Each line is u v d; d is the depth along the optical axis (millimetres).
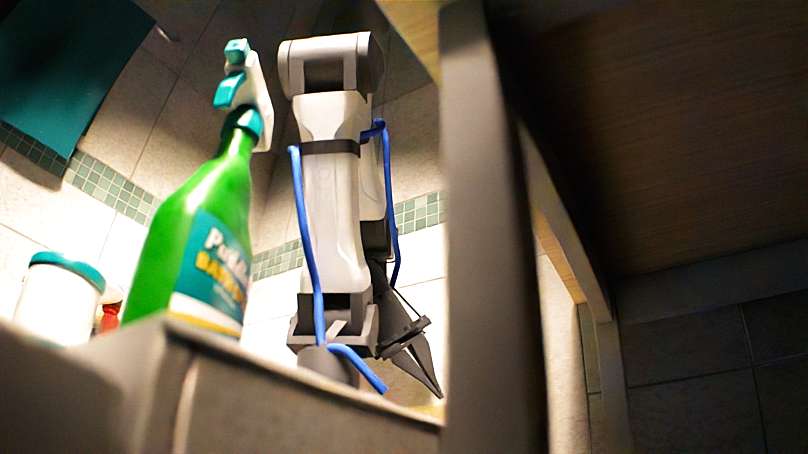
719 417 457
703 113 293
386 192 576
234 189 305
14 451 83
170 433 135
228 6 1150
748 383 451
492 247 158
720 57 245
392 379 736
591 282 431
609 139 332
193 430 143
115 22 738
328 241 433
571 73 280
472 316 151
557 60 272
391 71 1109
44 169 664
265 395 175
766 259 439
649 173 363
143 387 133
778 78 247
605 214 423
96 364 113
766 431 419
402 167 928
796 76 241
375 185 568
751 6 204
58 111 625
